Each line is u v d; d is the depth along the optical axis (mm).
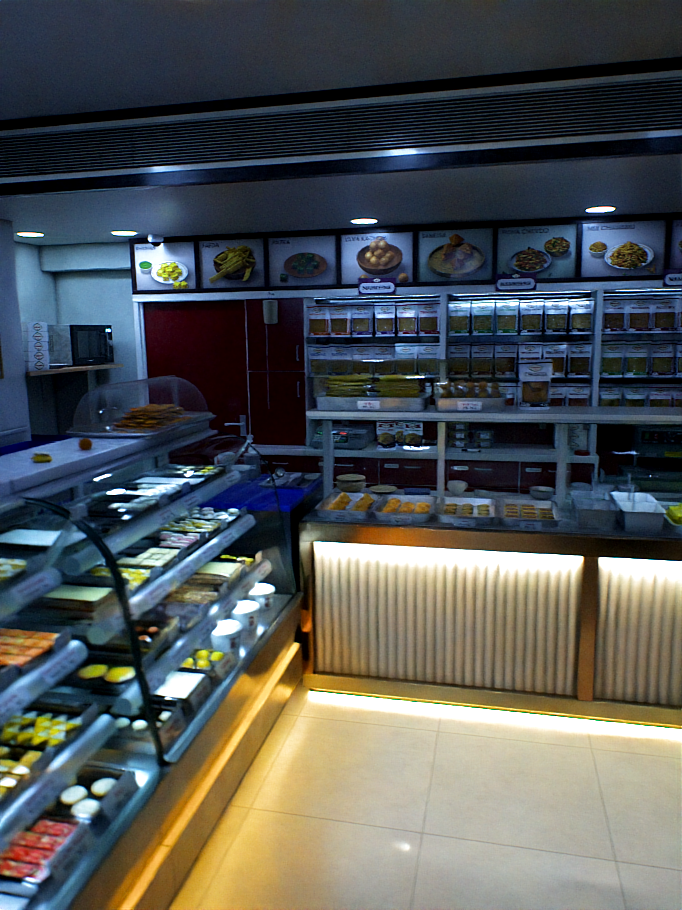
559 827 2297
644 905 1982
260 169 2977
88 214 3874
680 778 2538
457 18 2226
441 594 2976
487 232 4335
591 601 2806
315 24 2255
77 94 2877
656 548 2717
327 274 4599
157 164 3076
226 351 4876
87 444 2207
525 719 2936
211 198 3467
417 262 4450
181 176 3059
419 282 4460
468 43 2421
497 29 2312
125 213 3859
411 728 2882
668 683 2830
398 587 3018
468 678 3010
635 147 2648
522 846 2215
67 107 3039
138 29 2274
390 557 3000
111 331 5181
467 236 4365
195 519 2796
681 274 4113
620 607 2820
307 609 3090
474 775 2572
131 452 2353
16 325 4113
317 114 2885
